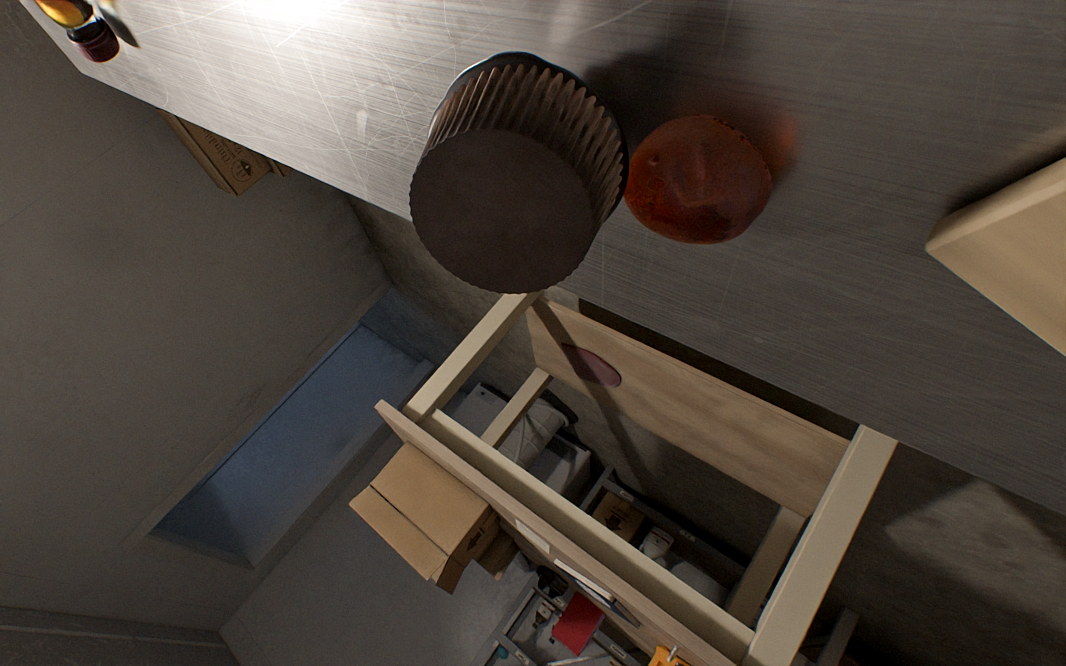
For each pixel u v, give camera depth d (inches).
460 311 115.25
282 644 138.61
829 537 42.87
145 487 104.10
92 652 99.63
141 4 13.47
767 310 7.00
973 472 6.73
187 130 66.59
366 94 9.57
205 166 73.43
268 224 97.95
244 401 113.52
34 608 97.57
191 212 85.95
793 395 61.66
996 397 5.71
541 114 4.86
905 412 6.74
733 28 4.70
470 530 53.81
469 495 55.69
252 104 13.57
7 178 66.26
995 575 61.87
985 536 57.99
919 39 3.91
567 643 60.56
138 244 81.94
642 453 106.93
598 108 5.33
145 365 92.16
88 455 91.77
